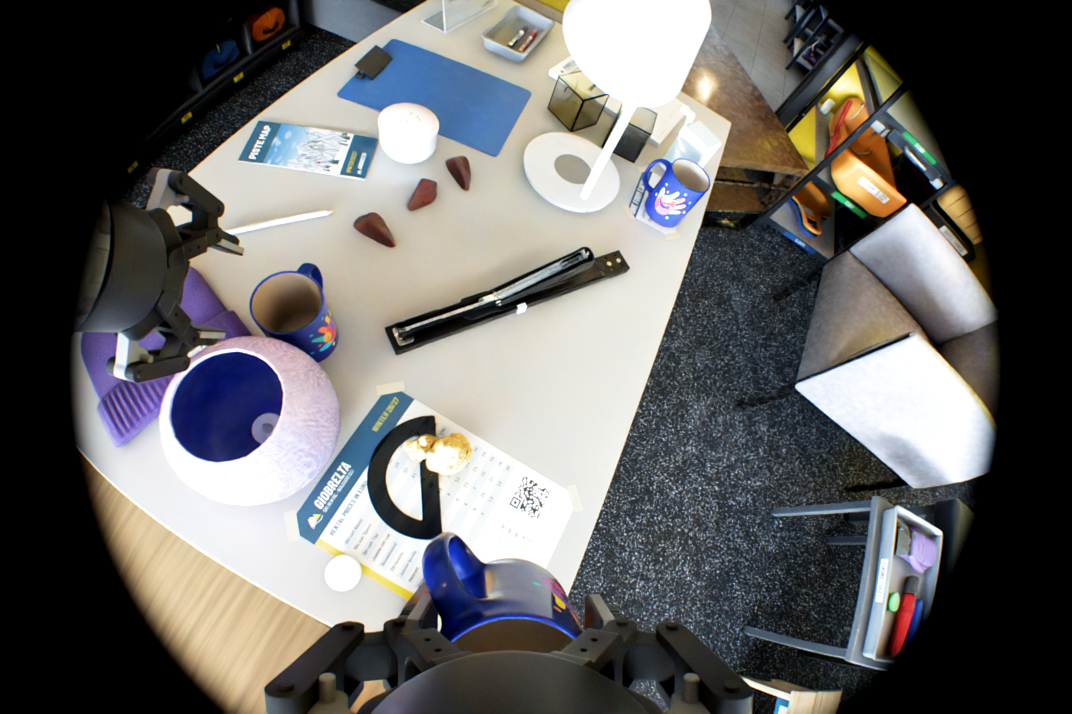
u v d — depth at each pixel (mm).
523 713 59
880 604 920
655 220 762
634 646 145
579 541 526
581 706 64
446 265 616
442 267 613
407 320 528
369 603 439
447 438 471
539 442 559
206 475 333
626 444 1405
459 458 467
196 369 402
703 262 1817
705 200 834
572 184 723
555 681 70
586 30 465
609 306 670
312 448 385
